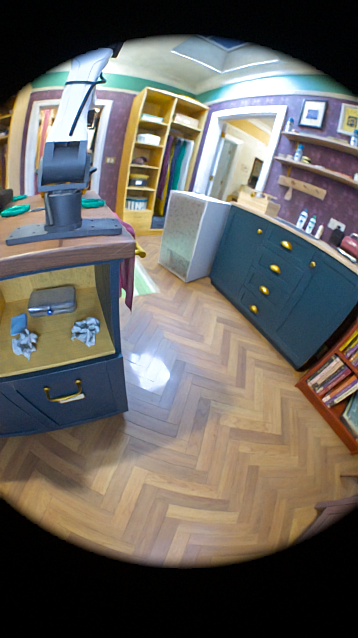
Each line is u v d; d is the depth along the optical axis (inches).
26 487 12.67
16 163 50.87
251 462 27.27
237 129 100.37
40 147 73.99
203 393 39.61
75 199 8.63
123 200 89.95
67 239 9.25
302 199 50.18
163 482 22.48
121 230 11.05
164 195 100.52
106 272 13.92
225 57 35.65
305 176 46.01
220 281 70.98
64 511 12.34
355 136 22.68
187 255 68.75
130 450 26.32
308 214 50.11
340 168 34.47
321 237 48.43
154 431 30.52
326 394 37.69
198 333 54.69
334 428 32.66
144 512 16.88
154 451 27.21
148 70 46.28
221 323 60.34
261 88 39.96
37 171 6.71
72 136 6.40
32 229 8.86
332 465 24.33
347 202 37.12
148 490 20.68
